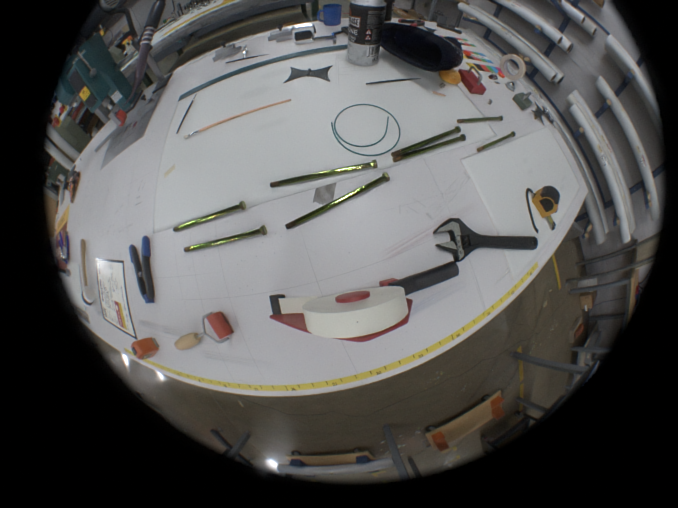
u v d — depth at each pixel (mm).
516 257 282
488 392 503
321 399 592
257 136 375
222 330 182
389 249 293
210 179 324
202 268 247
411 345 217
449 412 464
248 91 441
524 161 394
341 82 461
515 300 900
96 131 1355
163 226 266
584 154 991
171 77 519
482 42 1670
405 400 590
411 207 326
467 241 284
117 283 157
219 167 337
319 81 461
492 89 530
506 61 568
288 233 294
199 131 371
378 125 401
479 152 391
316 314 140
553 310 776
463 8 1556
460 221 300
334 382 180
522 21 1122
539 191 326
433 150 382
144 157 335
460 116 438
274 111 408
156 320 163
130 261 205
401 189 340
